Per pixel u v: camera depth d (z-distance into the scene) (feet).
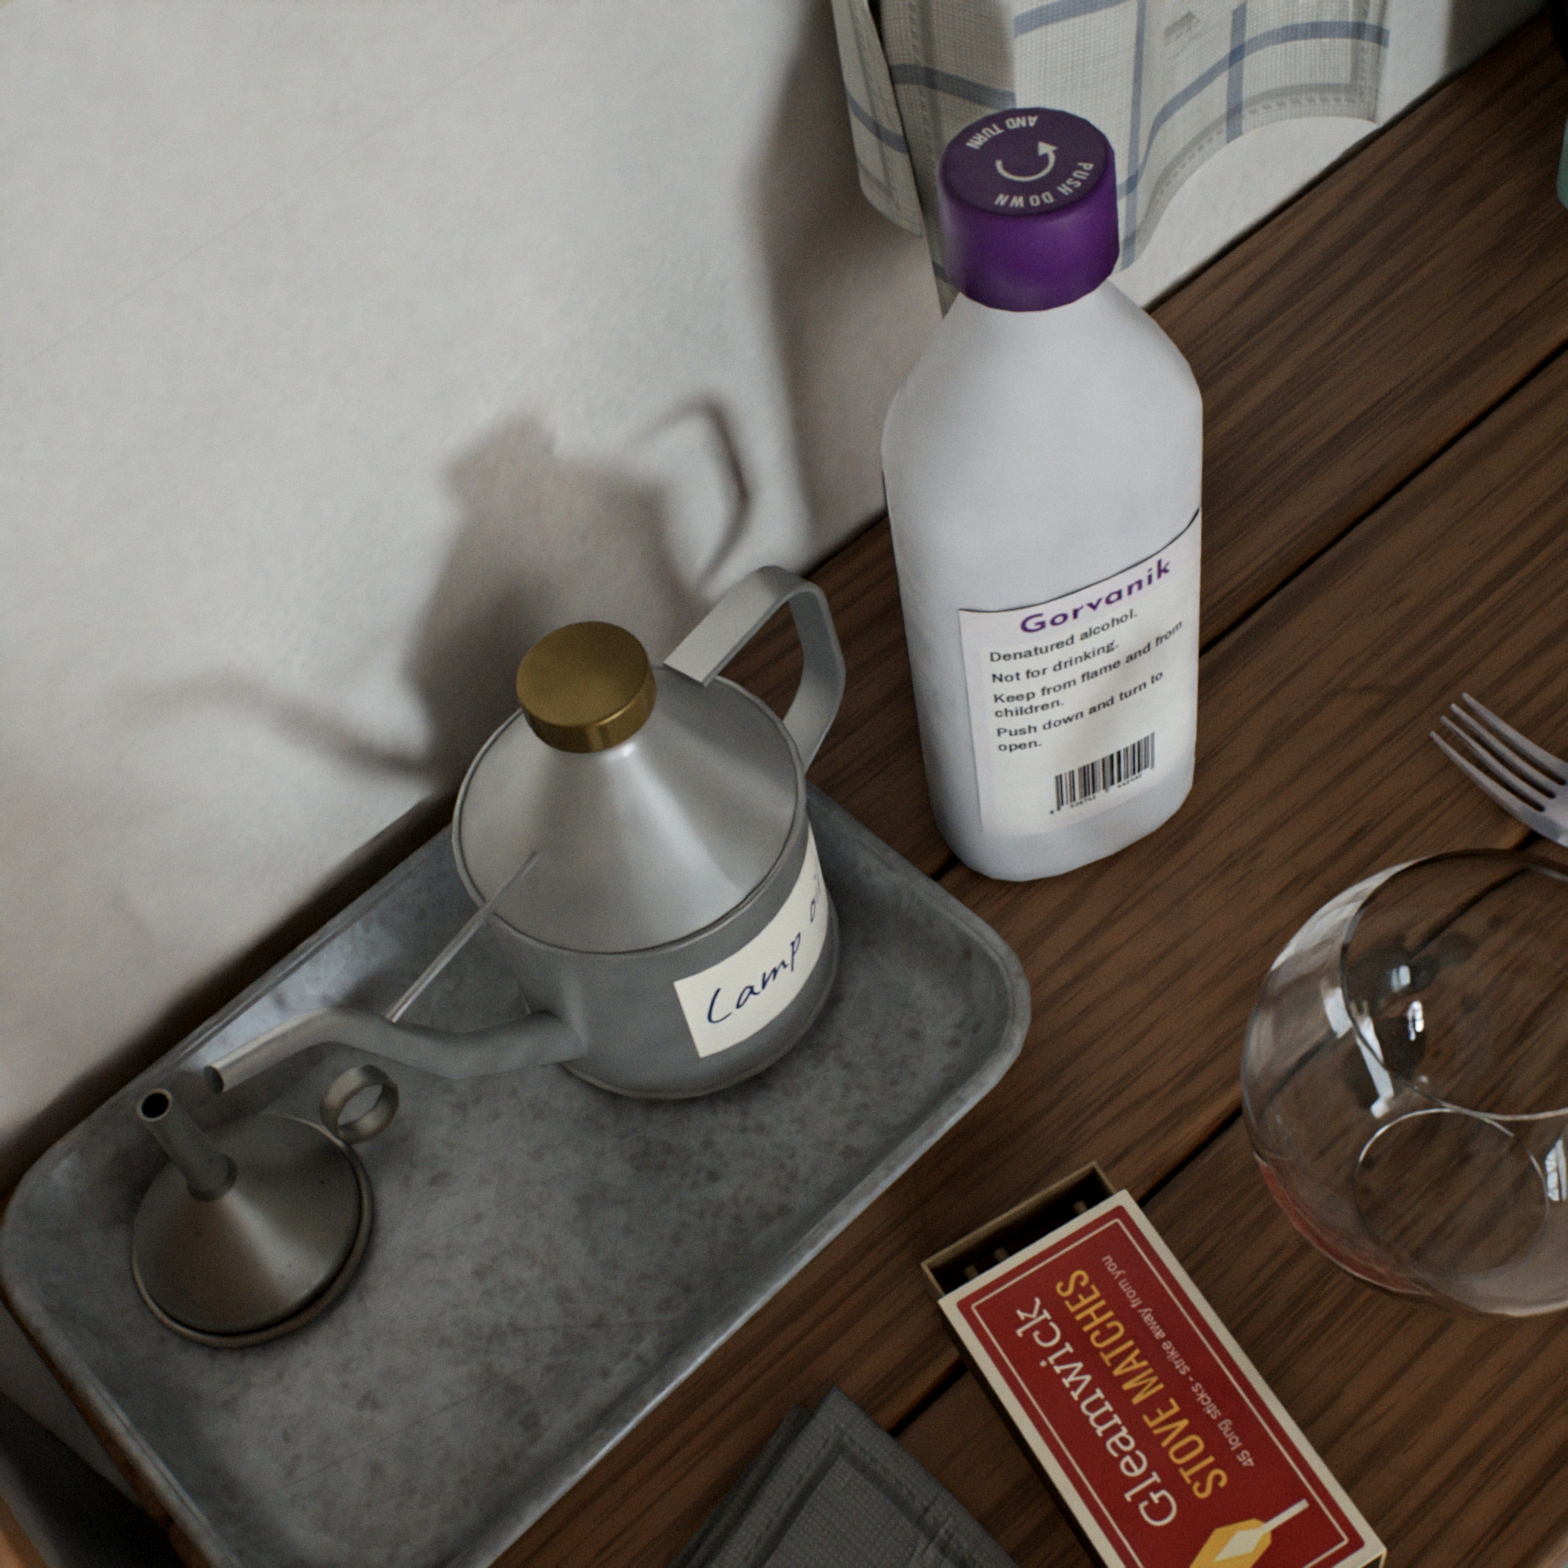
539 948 1.871
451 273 1.865
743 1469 1.875
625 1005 1.926
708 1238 1.988
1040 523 1.746
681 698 1.871
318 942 2.143
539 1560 1.854
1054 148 1.593
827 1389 1.904
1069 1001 2.083
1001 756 1.980
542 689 1.788
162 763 1.965
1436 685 2.229
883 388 2.353
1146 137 2.051
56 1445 2.370
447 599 2.089
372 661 2.069
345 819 2.170
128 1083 2.176
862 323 2.266
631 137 1.911
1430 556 2.321
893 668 2.332
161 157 1.617
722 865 1.858
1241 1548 1.721
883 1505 1.820
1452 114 2.694
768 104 1.997
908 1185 2.000
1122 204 2.055
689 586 2.324
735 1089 2.069
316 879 2.191
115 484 1.757
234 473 1.832
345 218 1.759
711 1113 2.058
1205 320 2.555
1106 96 1.944
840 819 2.141
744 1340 1.939
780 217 2.094
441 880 2.195
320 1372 1.965
